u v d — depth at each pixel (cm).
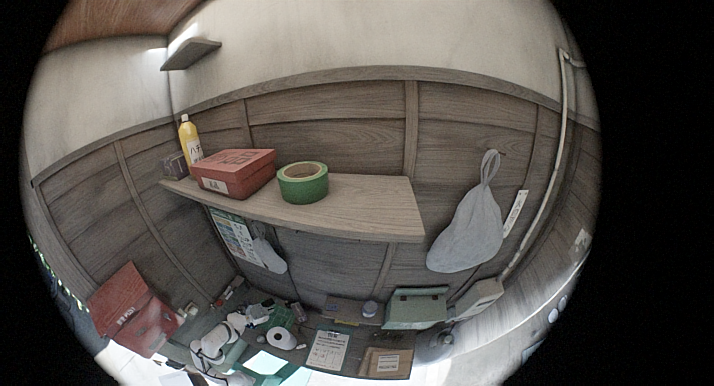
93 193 24.8
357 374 35.4
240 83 42.8
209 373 22.0
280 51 35.5
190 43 30.3
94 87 20.4
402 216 24.1
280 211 29.8
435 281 45.8
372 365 34.3
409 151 34.3
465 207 28.0
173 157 48.3
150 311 26.4
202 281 71.7
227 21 35.8
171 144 62.9
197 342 31.4
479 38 17.0
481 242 24.2
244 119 46.9
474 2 12.6
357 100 35.2
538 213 17.8
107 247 26.2
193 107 53.4
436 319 34.8
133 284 27.0
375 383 44.5
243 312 55.7
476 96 23.7
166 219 58.9
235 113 48.2
